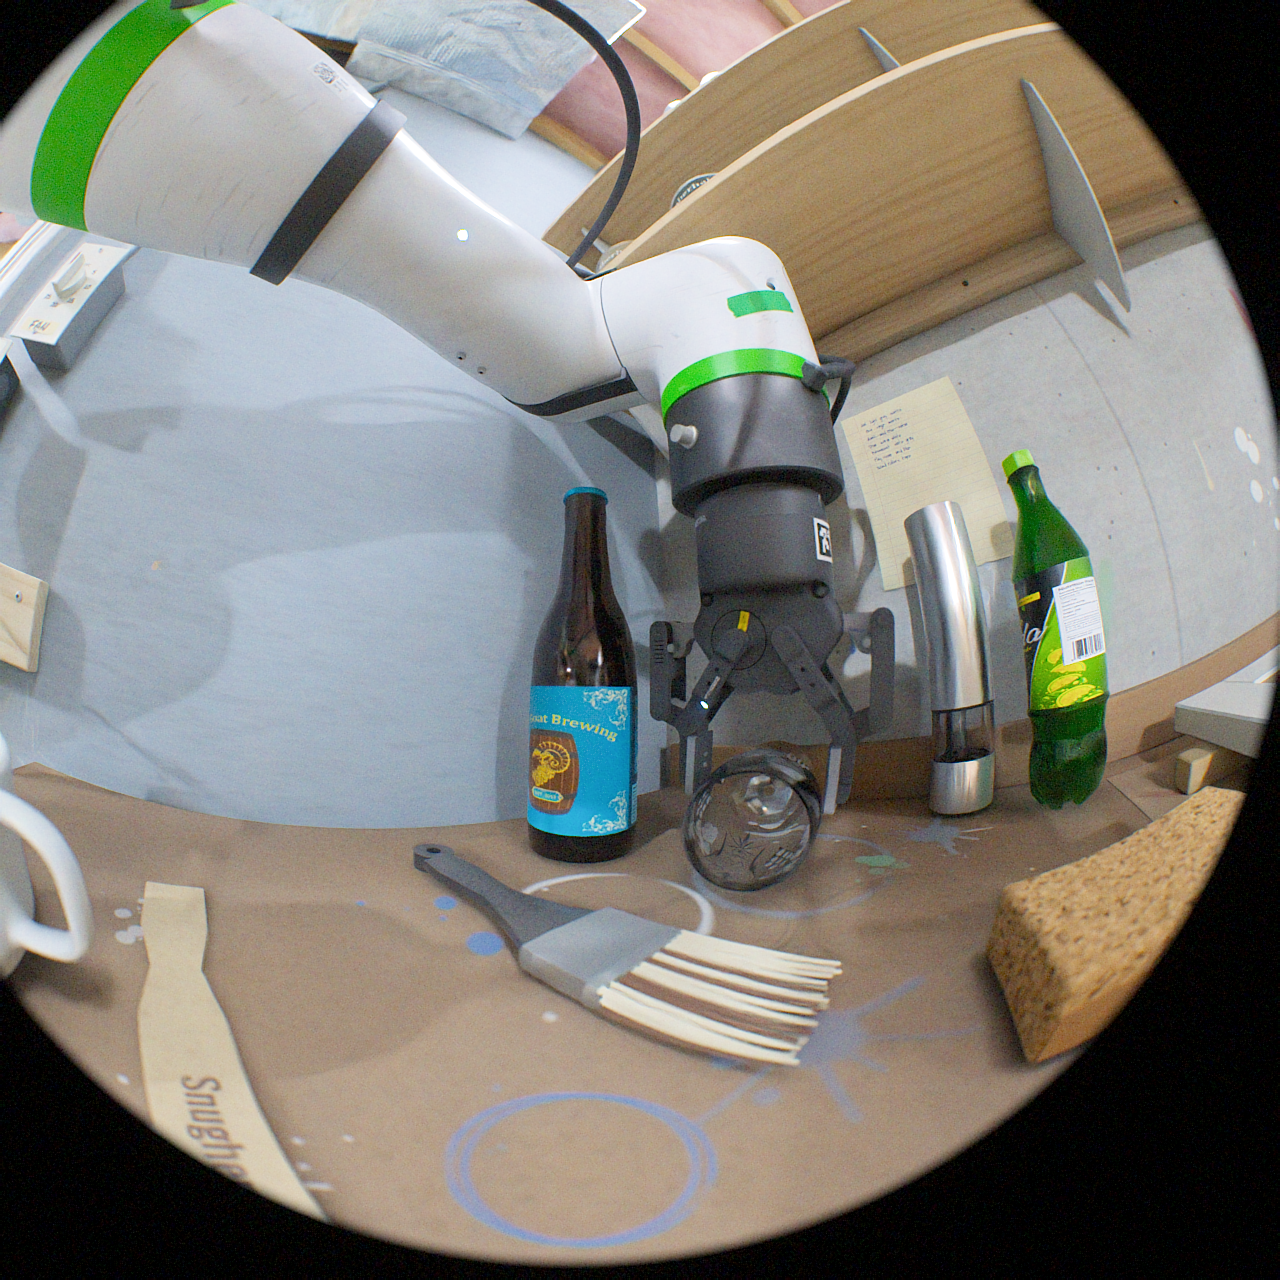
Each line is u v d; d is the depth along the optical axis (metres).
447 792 0.283
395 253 0.144
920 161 0.141
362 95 0.081
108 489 0.164
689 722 0.210
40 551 0.114
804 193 0.213
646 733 0.431
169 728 0.166
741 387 0.179
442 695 0.306
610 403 0.283
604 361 0.249
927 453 0.274
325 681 0.252
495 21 0.331
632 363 0.244
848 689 0.300
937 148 0.120
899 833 0.161
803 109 0.263
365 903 0.123
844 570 0.330
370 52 0.344
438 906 0.133
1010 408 0.205
